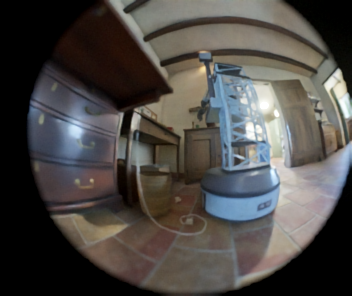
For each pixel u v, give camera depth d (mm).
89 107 305
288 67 1396
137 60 257
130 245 149
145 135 918
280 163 1897
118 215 327
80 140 255
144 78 358
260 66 1794
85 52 120
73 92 194
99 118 376
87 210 217
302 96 1067
